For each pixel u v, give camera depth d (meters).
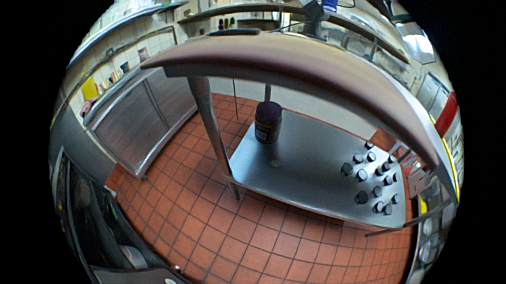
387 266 0.427
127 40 0.408
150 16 0.416
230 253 0.694
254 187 0.530
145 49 0.515
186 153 1.125
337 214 0.455
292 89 0.136
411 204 0.722
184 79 0.974
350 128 1.297
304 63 0.064
